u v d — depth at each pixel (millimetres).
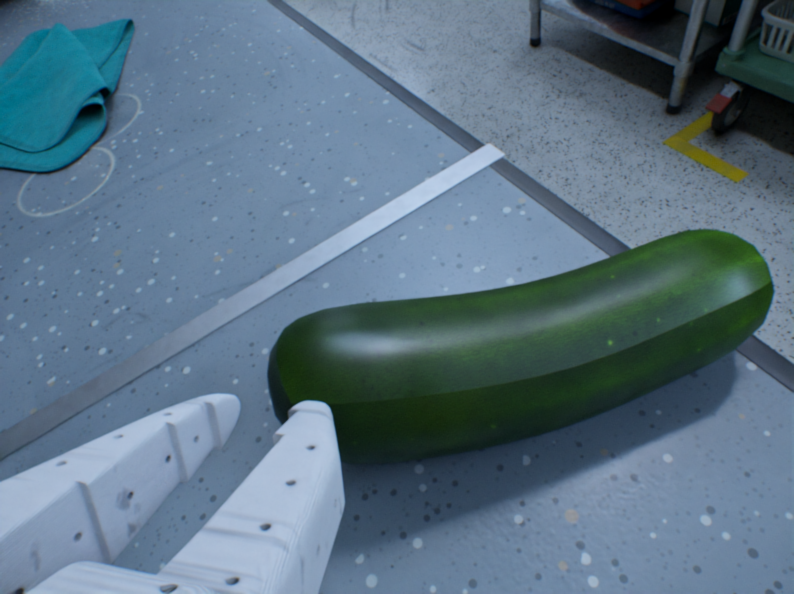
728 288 141
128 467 92
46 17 477
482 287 206
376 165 263
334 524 88
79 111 350
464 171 246
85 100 336
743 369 167
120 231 271
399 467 170
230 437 188
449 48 2040
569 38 1921
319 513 80
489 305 146
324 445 92
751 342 171
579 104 1689
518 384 136
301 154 280
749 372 166
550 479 159
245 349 210
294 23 374
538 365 137
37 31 419
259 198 265
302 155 280
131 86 365
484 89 1837
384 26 2244
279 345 142
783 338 1106
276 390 137
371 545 157
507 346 137
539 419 142
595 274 150
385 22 2263
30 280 262
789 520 141
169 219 269
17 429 207
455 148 259
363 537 159
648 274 145
